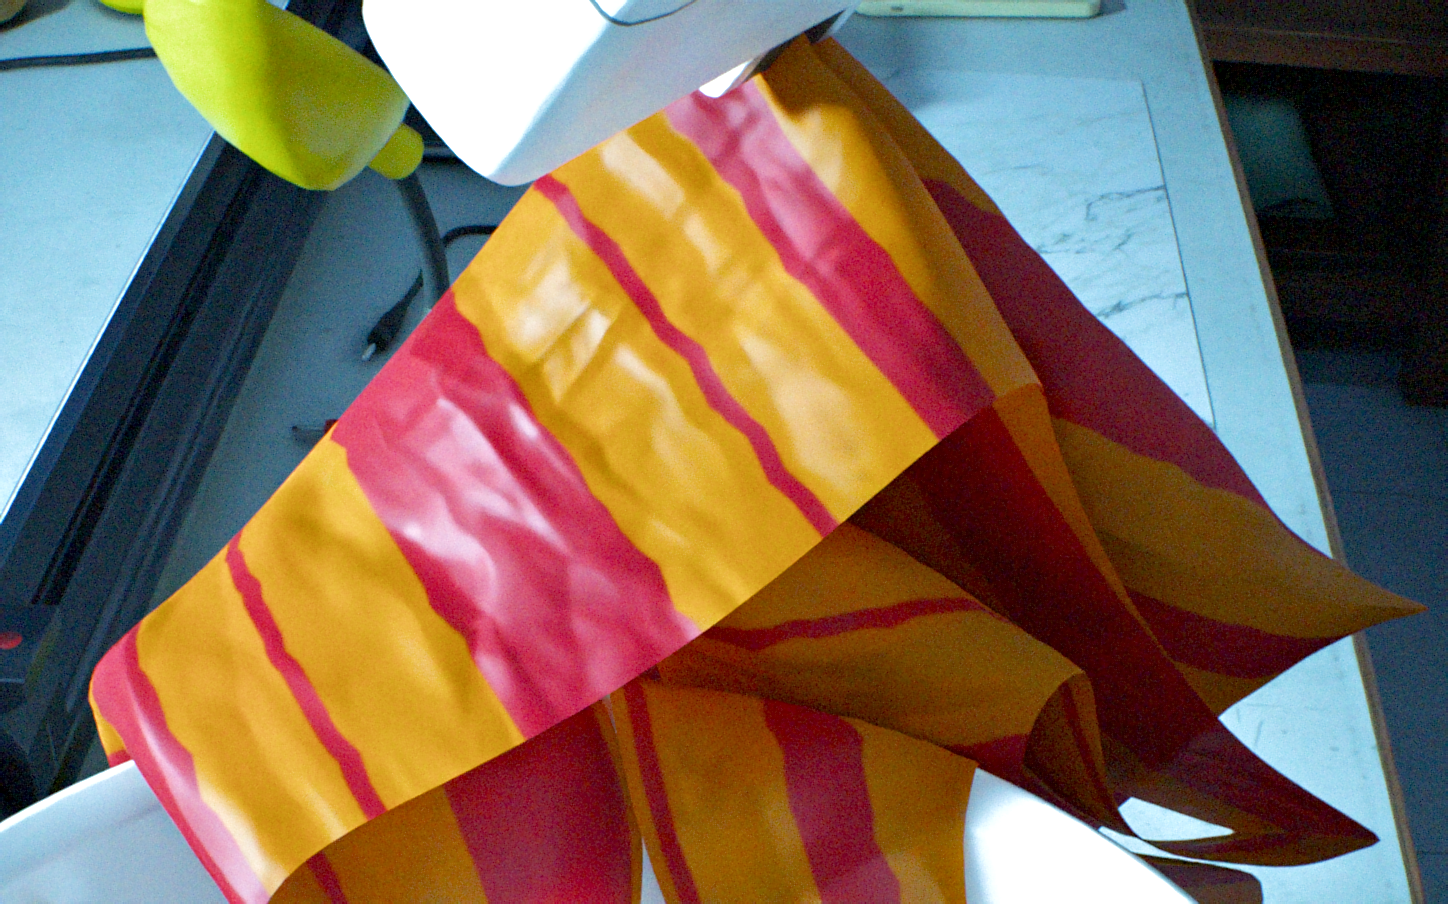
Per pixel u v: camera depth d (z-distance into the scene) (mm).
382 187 1229
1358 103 2872
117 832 440
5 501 1001
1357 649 919
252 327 1028
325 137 659
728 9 330
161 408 940
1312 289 2696
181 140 1279
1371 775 859
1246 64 3146
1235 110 3004
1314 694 896
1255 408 1058
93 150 1272
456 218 1200
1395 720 2300
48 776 776
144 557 888
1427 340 2709
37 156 1268
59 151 1272
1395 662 2373
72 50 1384
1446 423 2735
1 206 1221
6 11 1406
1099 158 1257
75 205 1219
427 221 740
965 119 1294
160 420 935
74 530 866
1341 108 3040
